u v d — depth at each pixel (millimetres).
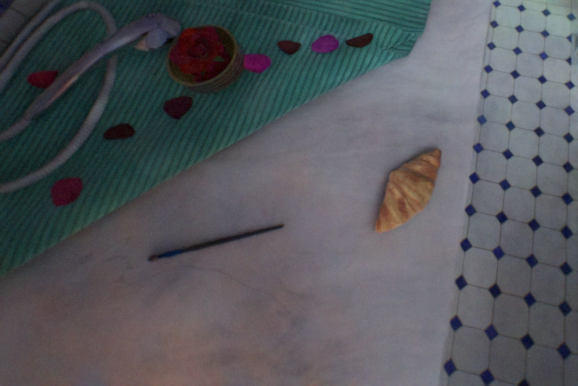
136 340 453
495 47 1531
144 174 503
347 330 459
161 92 566
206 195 526
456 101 592
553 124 1389
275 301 472
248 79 574
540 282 1165
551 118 1400
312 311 467
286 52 593
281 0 659
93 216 488
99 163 513
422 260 493
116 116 549
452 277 486
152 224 509
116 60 580
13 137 534
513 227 1233
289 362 445
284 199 525
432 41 639
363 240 503
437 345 453
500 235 1223
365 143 561
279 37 610
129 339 453
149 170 505
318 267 489
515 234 1224
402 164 548
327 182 536
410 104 589
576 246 1210
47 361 443
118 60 590
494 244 1211
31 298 471
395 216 492
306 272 486
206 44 520
